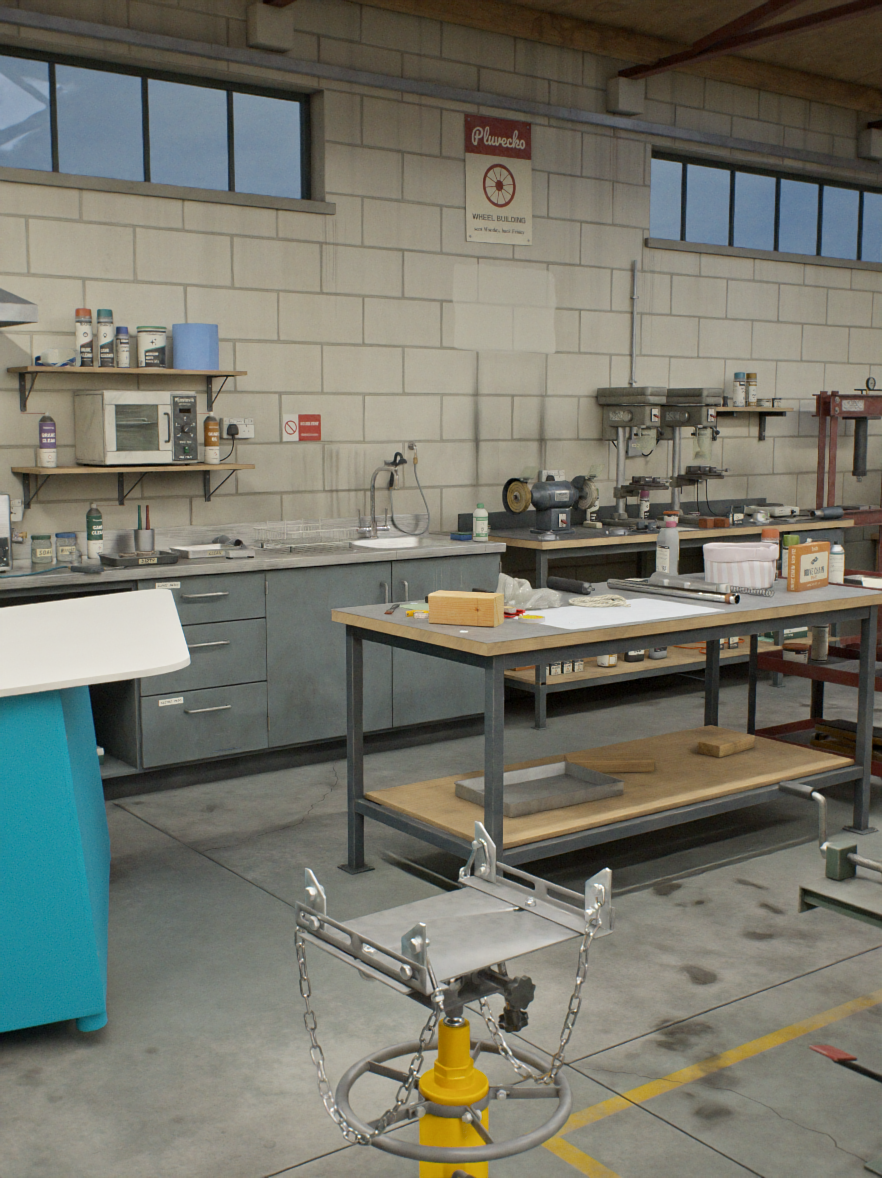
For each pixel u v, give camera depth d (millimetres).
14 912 3063
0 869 3044
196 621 5259
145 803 5149
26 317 4735
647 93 7162
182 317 5728
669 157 7468
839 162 8064
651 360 7384
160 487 5749
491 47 6529
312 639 5582
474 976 1848
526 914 1956
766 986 3495
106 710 5407
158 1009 3359
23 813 3040
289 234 5987
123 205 5522
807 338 8136
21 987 3089
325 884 4257
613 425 7068
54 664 3176
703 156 7562
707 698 5336
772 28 6207
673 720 6558
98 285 5495
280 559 5423
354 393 6279
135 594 4276
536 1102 2903
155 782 5303
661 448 7502
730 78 7109
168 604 3981
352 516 6340
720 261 7622
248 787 5372
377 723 5823
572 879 4303
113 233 5510
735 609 4280
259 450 6013
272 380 6013
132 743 5219
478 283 6628
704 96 7418
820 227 8287
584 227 7000
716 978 3544
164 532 5757
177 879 4303
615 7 6403
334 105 6053
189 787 5372
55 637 3575
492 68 6551
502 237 6681
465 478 6713
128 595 4269
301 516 6175
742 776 4563
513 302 6770
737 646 7269
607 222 7089
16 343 5321
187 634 5242
